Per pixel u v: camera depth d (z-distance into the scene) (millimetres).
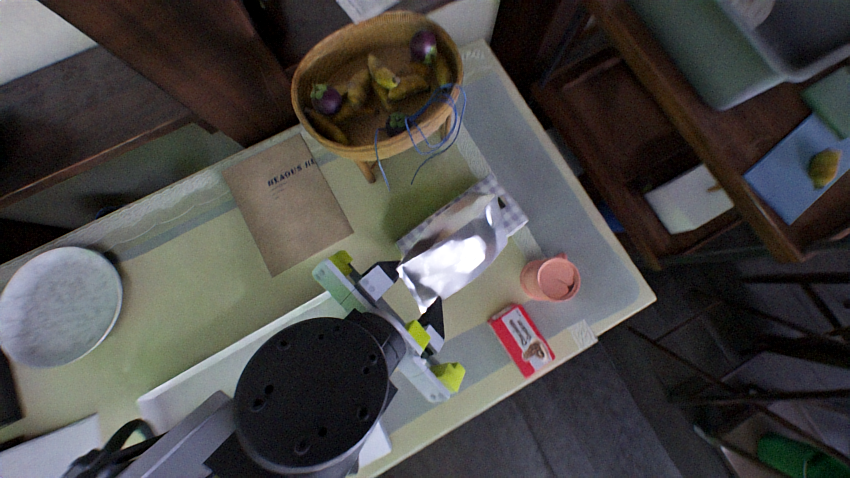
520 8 918
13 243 796
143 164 874
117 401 534
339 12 588
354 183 611
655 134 912
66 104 548
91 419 524
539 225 598
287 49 572
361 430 96
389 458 519
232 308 564
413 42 457
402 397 538
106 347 550
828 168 527
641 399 1229
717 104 563
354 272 230
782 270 1329
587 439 1200
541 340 510
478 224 301
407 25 492
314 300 539
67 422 527
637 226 867
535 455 1188
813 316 1294
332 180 612
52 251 560
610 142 906
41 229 874
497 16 1039
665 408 1223
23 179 521
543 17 853
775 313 1295
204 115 557
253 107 595
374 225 595
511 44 1045
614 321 566
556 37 919
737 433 1093
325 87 435
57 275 564
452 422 529
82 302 555
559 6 790
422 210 602
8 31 501
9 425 526
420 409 535
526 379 543
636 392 1234
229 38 458
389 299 570
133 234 588
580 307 568
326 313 552
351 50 506
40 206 830
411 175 615
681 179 809
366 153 450
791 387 1241
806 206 544
